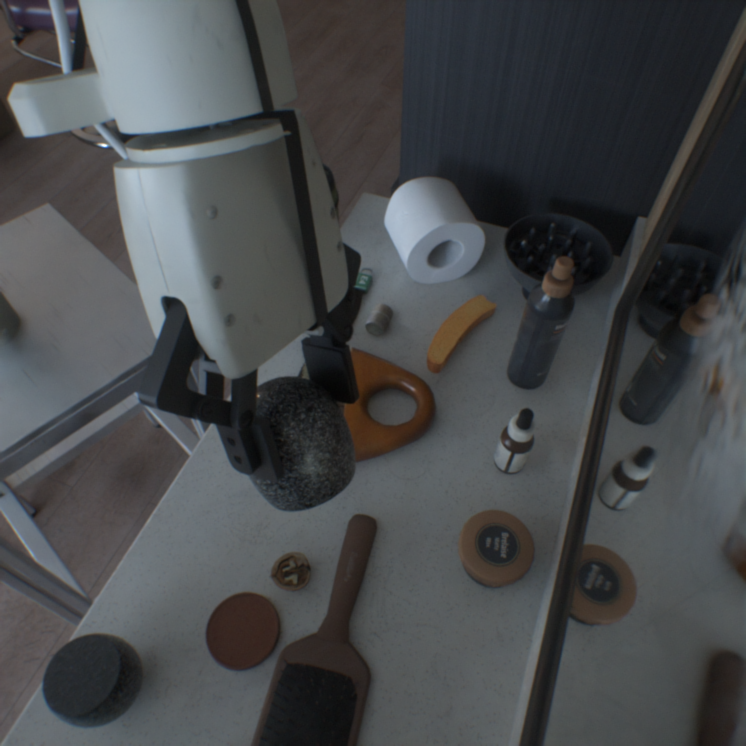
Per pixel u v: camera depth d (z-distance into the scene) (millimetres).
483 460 642
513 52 679
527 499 616
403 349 730
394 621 544
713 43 603
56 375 828
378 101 2535
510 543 547
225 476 626
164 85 214
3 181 2182
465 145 790
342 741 476
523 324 629
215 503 608
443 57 712
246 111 225
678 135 683
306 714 482
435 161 826
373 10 3037
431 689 512
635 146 710
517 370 678
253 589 559
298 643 520
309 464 327
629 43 630
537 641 507
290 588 539
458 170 823
